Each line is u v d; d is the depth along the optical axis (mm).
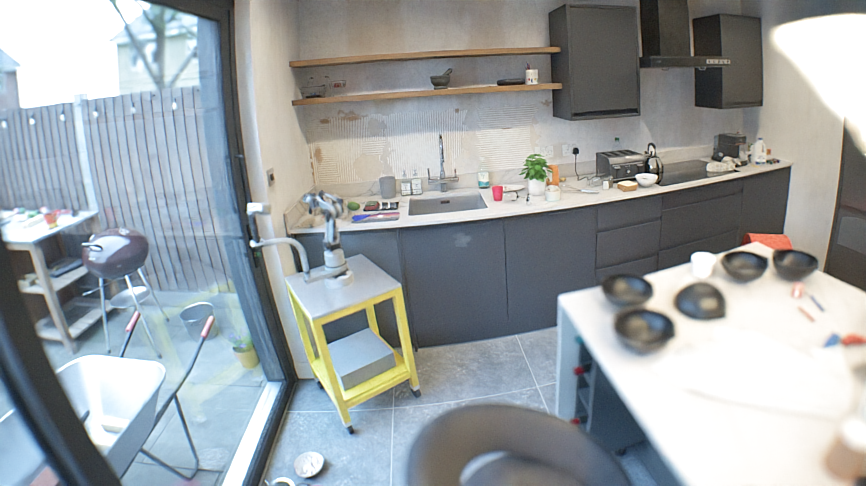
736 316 951
